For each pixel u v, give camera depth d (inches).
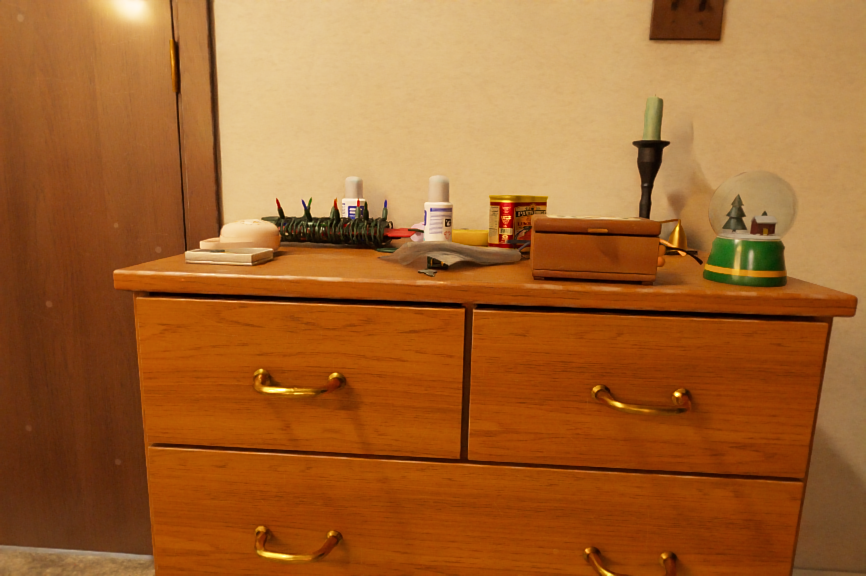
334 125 39.63
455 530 25.03
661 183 38.86
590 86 38.01
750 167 38.27
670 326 22.70
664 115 38.03
